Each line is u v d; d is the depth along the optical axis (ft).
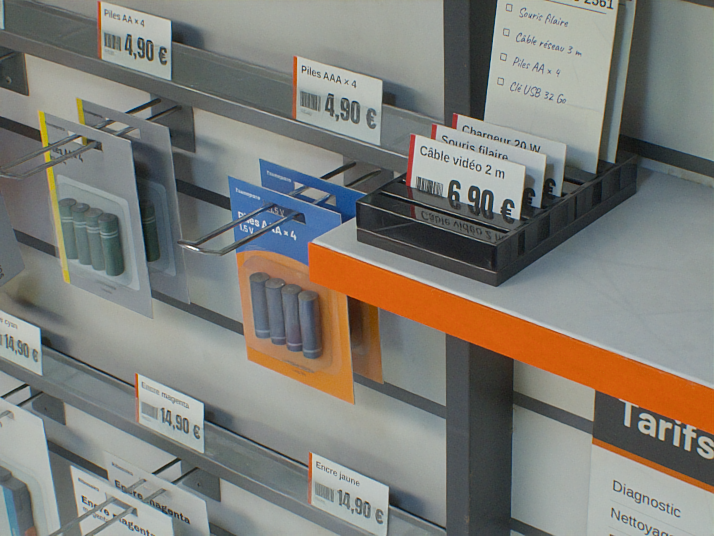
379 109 3.439
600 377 2.676
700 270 2.854
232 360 4.147
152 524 4.155
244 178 3.893
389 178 3.605
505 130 2.982
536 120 3.065
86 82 4.122
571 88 3.011
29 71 4.246
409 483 3.910
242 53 3.756
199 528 4.210
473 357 3.464
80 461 4.709
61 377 4.468
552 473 3.623
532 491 3.678
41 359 4.489
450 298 2.816
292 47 3.656
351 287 2.951
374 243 2.946
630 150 3.205
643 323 2.713
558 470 3.609
